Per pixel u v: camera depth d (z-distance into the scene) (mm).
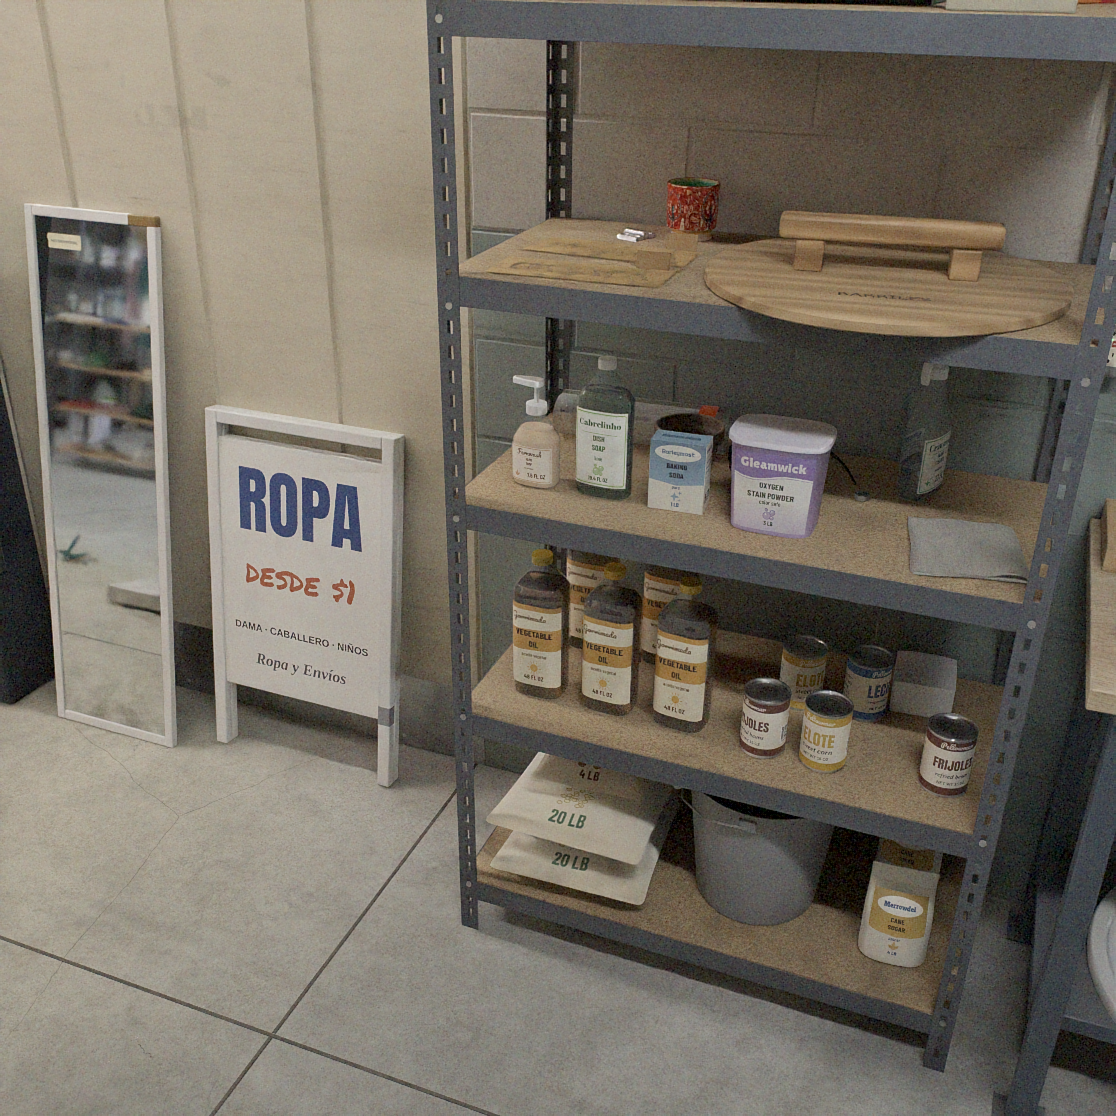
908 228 1619
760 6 1419
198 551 2790
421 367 2348
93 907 2333
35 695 2983
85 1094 1956
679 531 1793
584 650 2023
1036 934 2018
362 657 2588
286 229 2327
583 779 2129
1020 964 2222
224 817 2575
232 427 2592
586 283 1676
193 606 2875
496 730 2054
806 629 2277
